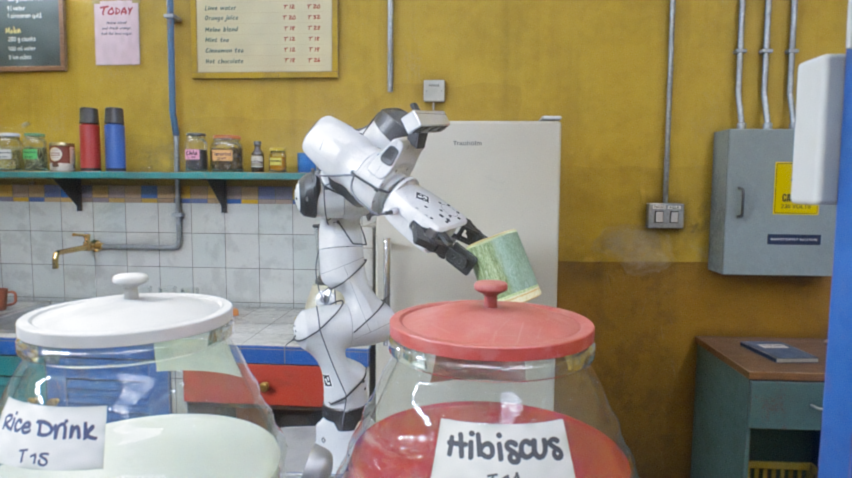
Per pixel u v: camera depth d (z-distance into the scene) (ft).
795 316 7.784
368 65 7.917
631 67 7.674
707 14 7.550
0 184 8.438
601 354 8.013
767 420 6.371
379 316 4.696
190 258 8.280
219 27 7.966
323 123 3.016
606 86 7.717
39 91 8.280
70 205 8.345
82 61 8.199
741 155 7.212
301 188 4.378
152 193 8.239
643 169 7.770
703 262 7.812
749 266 7.315
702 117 7.661
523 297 2.580
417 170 5.982
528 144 5.881
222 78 8.028
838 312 1.238
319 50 7.894
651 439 8.060
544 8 7.691
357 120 7.989
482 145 5.915
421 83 7.887
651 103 7.693
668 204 7.657
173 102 7.939
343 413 4.586
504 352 1.491
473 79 7.833
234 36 7.961
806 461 7.892
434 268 6.053
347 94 7.970
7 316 7.561
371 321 4.651
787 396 6.334
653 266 7.865
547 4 7.684
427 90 7.772
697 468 7.799
